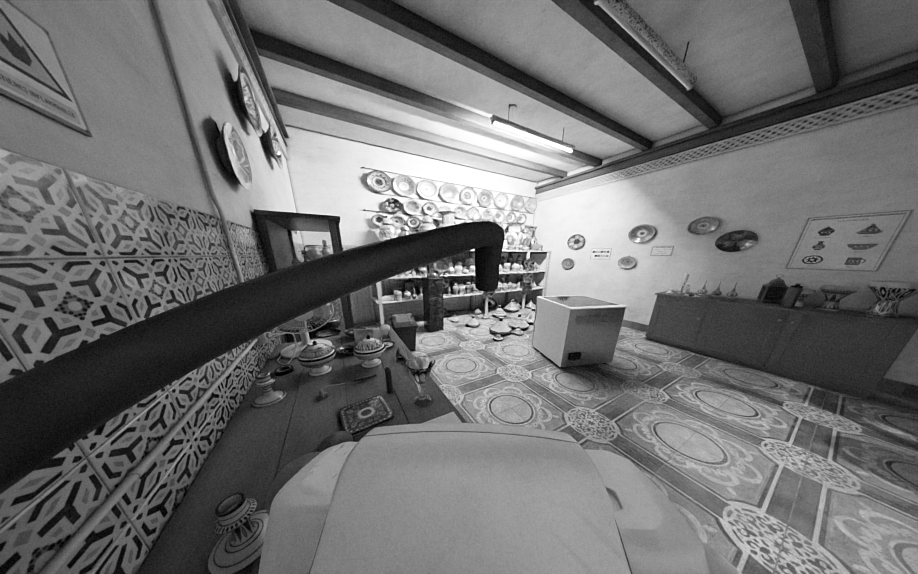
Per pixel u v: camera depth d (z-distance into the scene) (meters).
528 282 4.390
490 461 0.053
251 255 1.014
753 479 1.122
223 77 1.041
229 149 0.904
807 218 2.055
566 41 1.552
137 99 0.493
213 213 0.745
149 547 0.357
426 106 2.104
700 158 2.558
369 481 0.051
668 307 2.702
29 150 0.293
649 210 3.049
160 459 0.398
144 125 0.502
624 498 0.107
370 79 1.846
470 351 2.589
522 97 2.106
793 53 1.633
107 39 0.441
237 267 0.811
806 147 2.011
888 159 1.729
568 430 1.430
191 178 0.651
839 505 1.007
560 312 2.128
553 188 4.217
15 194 0.267
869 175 1.797
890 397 1.787
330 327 1.769
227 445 0.544
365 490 0.051
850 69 1.769
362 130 2.685
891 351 1.628
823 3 1.267
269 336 0.906
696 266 2.729
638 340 2.959
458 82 1.928
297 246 2.417
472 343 2.823
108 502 0.298
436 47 1.509
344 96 2.108
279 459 0.509
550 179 4.295
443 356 2.458
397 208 3.358
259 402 0.687
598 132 2.696
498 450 0.055
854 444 1.336
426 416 0.646
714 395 1.799
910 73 1.614
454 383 1.943
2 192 0.256
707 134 2.479
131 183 0.442
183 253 0.550
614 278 3.554
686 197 2.720
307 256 1.599
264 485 0.451
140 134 0.486
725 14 1.373
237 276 0.830
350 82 1.816
